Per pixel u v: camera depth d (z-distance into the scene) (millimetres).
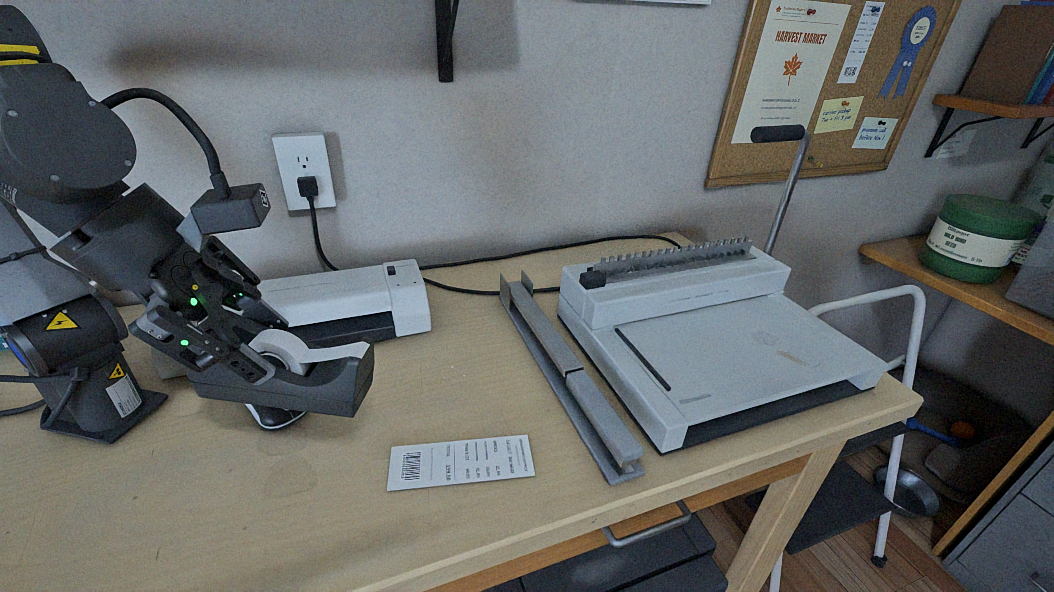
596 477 525
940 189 1438
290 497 489
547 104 866
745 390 583
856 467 1648
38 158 262
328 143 768
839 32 1000
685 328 690
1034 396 1644
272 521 466
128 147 295
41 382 484
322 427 569
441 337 729
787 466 709
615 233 1075
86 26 600
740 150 1067
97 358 518
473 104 819
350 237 860
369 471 519
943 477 1519
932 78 1186
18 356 481
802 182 1208
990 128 1373
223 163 730
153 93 339
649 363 610
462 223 926
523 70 820
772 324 708
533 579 810
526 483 515
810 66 1018
